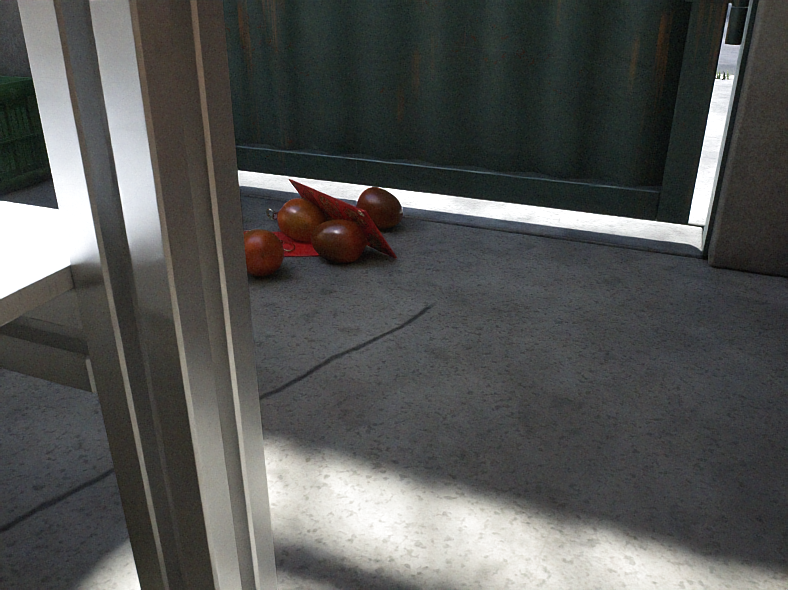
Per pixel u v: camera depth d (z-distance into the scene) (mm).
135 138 233
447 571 435
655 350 685
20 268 264
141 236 249
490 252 913
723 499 493
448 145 1003
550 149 955
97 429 565
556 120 935
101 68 226
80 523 470
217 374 307
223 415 316
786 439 556
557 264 878
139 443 299
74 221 259
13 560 439
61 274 267
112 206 261
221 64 259
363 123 1052
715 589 422
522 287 816
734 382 632
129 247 254
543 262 884
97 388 293
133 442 299
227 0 1038
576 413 589
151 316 264
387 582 427
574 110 918
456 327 726
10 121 1113
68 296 277
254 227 995
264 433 562
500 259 892
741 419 581
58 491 498
